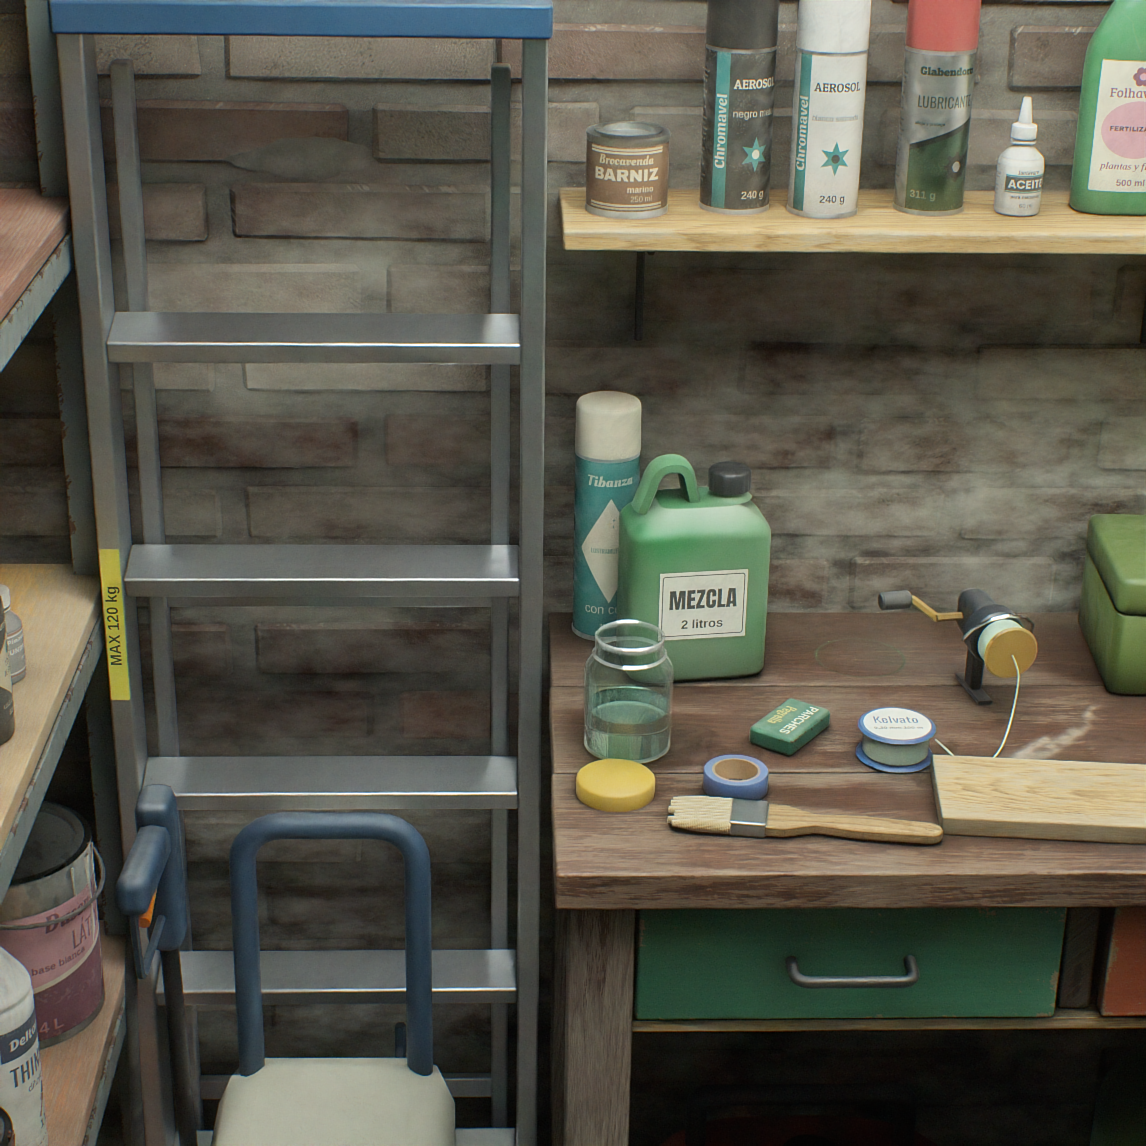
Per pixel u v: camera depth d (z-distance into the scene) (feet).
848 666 6.796
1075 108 6.582
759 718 6.452
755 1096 7.167
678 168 6.607
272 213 6.606
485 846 7.541
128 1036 6.081
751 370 6.863
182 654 7.192
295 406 6.879
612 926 5.762
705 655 6.624
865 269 6.764
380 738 7.374
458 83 6.483
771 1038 7.939
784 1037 7.939
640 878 5.626
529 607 6.699
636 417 6.673
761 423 6.941
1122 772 6.053
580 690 6.605
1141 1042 8.006
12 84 6.437
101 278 6.245
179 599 6.892
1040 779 6.007
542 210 6.191
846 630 7.046
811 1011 5.906
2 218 6.123
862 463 7.007
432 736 7.358
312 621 7.187
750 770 6.072
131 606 6.761
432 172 6.590
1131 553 6.656
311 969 7.320
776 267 6.751
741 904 5.669
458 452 6.940
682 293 6.756
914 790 6.057
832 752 6.261
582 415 6.665
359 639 7.201
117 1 5.892
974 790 5.943
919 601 6.639
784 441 6.967
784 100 6.540
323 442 6.917
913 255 6.751
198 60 6.422
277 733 7.329
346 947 7.688
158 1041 7.314
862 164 6.628
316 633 7.185
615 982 5.835
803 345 6.850
